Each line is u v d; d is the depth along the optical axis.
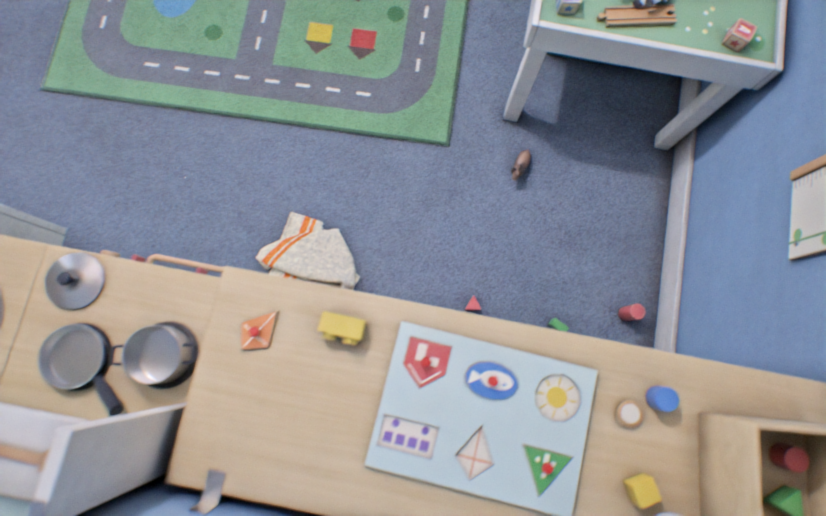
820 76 0.968
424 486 0.744
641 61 1.117
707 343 1.173
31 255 0.899
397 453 0.743
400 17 1.578
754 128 1.151
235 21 1.565
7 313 0.879
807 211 0.916
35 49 1.542
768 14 1.098
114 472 0.631
